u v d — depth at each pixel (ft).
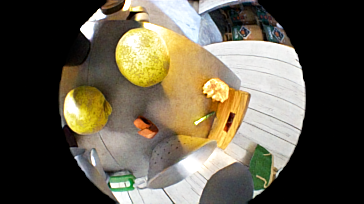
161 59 0.248
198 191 0.512
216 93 0.681
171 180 0.552
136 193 0.308
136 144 0.495
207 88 0.715
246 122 1.921
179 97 0.629
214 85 0.698
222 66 0.922
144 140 0.535
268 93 1.270
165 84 0.523
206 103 0.900
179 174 0.662
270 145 0.949
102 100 0.214
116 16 0.243
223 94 0.680
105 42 0.194
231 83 1.294
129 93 0.392
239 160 1.014
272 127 1.068
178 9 2.257
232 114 1.117
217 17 4.056
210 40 4.367
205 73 0.740
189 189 0.557
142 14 0.475
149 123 0.465
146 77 0.255
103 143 0.305
